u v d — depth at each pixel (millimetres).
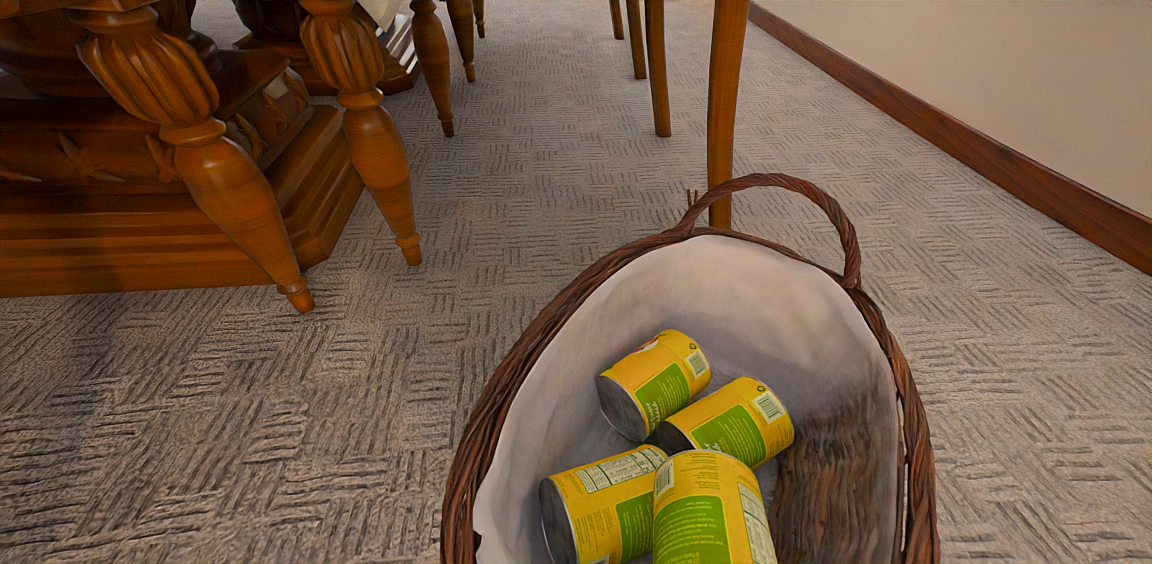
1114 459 479
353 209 778
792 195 842
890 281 669
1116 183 725
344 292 627
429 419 486
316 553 392
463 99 1155
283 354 546
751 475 309
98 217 588
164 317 586
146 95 374
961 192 858
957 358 566
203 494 427
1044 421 507
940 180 890
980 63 912
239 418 483
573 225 758
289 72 753
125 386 511
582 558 308
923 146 999
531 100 1161
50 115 545
